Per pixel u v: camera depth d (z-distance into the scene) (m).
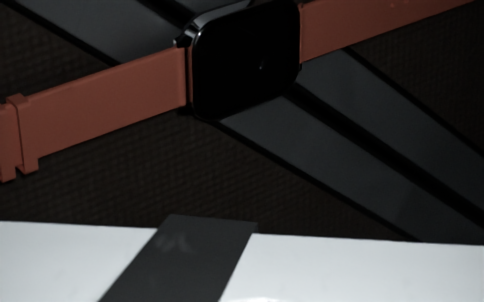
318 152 0.407
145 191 0.368
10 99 0.313
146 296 0.090
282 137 0.393
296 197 0.412
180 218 0.117
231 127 0.377
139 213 0.370
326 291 0.101
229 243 0.108
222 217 0.394
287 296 0.100
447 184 0.461
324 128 0.403
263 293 0.100
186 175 0.375
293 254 0.110
